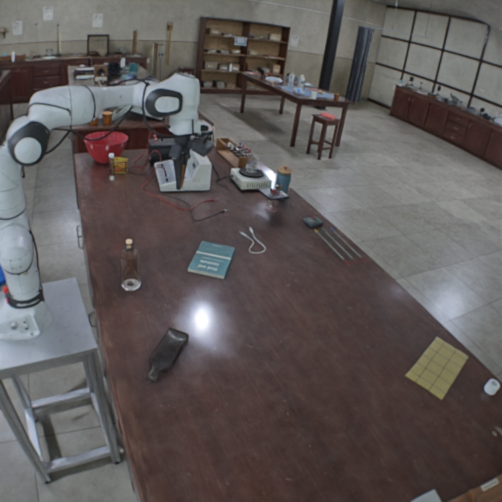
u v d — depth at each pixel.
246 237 1.848
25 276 1.111
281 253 1.765
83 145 3.128
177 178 1.270
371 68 10.781
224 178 2.417
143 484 0.819
